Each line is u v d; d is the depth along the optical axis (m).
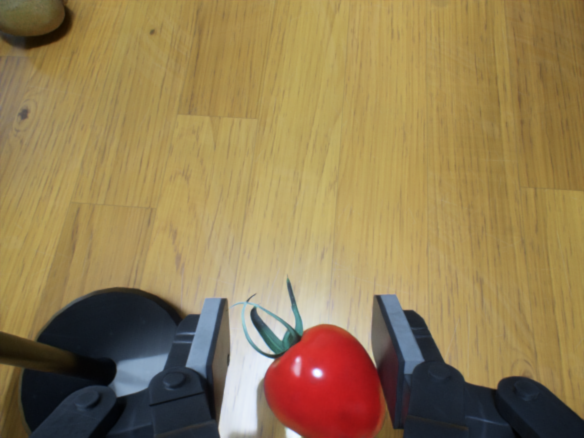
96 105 0.368
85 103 0.369
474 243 0.315
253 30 0.390
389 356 0.138
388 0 0.396
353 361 0.145
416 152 0.342
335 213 0.327
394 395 0.132
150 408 0.117
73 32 0.396
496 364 0.286
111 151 0.352
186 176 0.342
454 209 0.325
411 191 0.331
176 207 0.333
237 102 0.364
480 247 0.314
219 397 0.138
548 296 0.300
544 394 0.113
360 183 0.335
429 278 0.307
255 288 0.309
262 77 0.372
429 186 0.332
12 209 0.338
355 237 0.320
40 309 0.310
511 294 0.302
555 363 0.285
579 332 0.291
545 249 0.312
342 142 0.347
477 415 0.114
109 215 0.333
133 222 0.330
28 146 0.357
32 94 0.374
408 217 0.324
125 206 0.335
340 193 0.332
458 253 0.313
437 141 0.345
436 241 0.317
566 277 0.304
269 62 0.377
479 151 0.340
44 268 0.320
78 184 0.343
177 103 0.366
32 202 0.339
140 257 0.320
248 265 0.315
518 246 0.313
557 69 0.364
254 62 0.378
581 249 0.311
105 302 0.291
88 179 0.344
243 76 0.373
